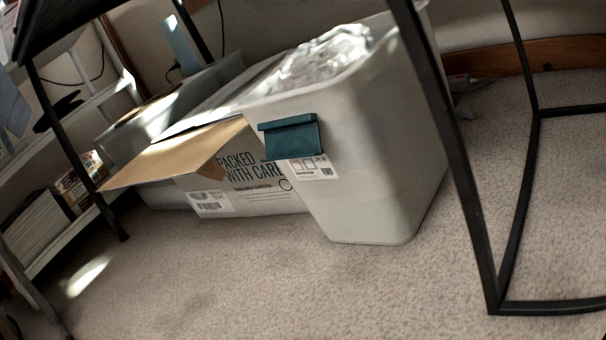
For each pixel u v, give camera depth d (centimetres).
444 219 65.3
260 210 95.7
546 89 83.6
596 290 35.9
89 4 107.0
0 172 102.5
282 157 57.5
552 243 48.0
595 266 39.2
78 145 190.0
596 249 41.3
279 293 68.8
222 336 64.8
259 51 150.4
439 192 72.4
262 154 83.8
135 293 91.3
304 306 63.1
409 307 52.9
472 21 97.7
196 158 67.6
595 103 67.6
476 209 36.5
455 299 49.9
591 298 34.3
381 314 54.2
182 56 139.2
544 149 66.3
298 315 61.8
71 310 98.2
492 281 40.8
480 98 96.4
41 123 133.9
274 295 68.9
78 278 116.6
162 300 83.3
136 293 91.0
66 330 84.2
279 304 66.2
